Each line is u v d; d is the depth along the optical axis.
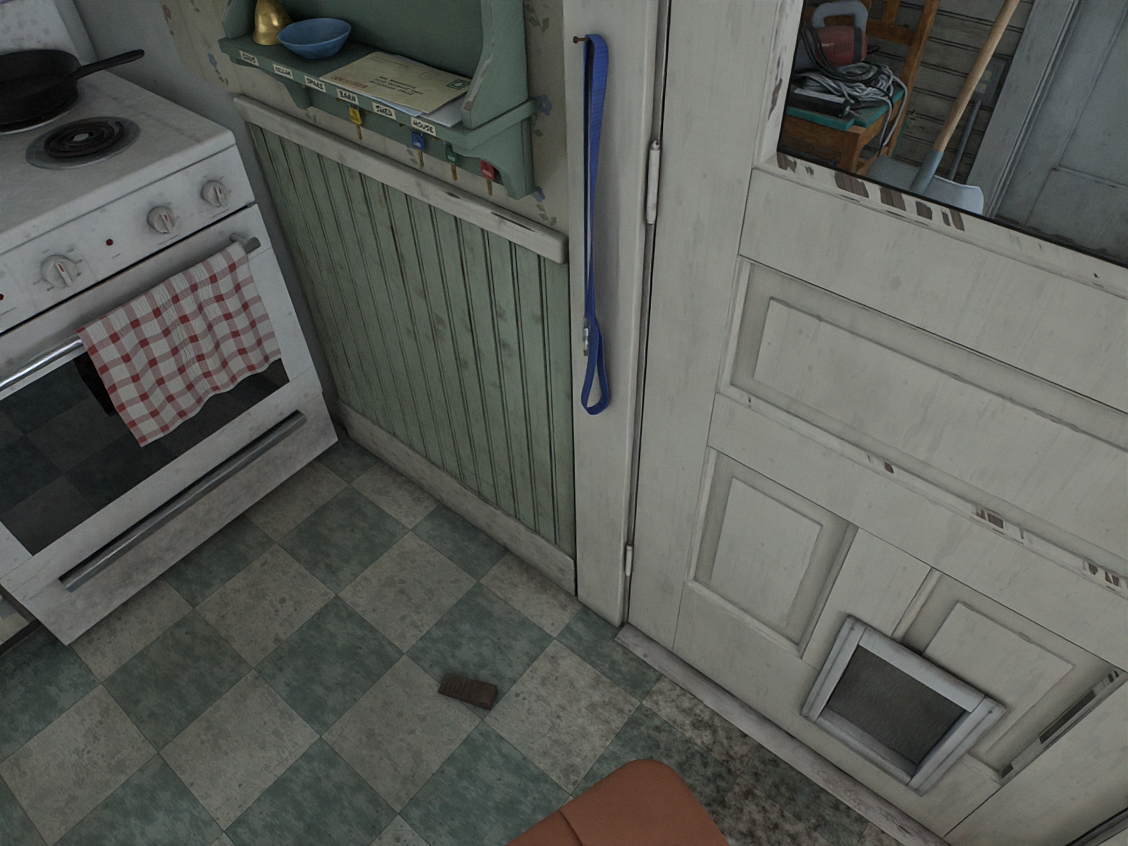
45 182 1.276
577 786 1.455
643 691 1.580
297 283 1.755
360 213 1.372
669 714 1.545
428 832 1.406
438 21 0.967
